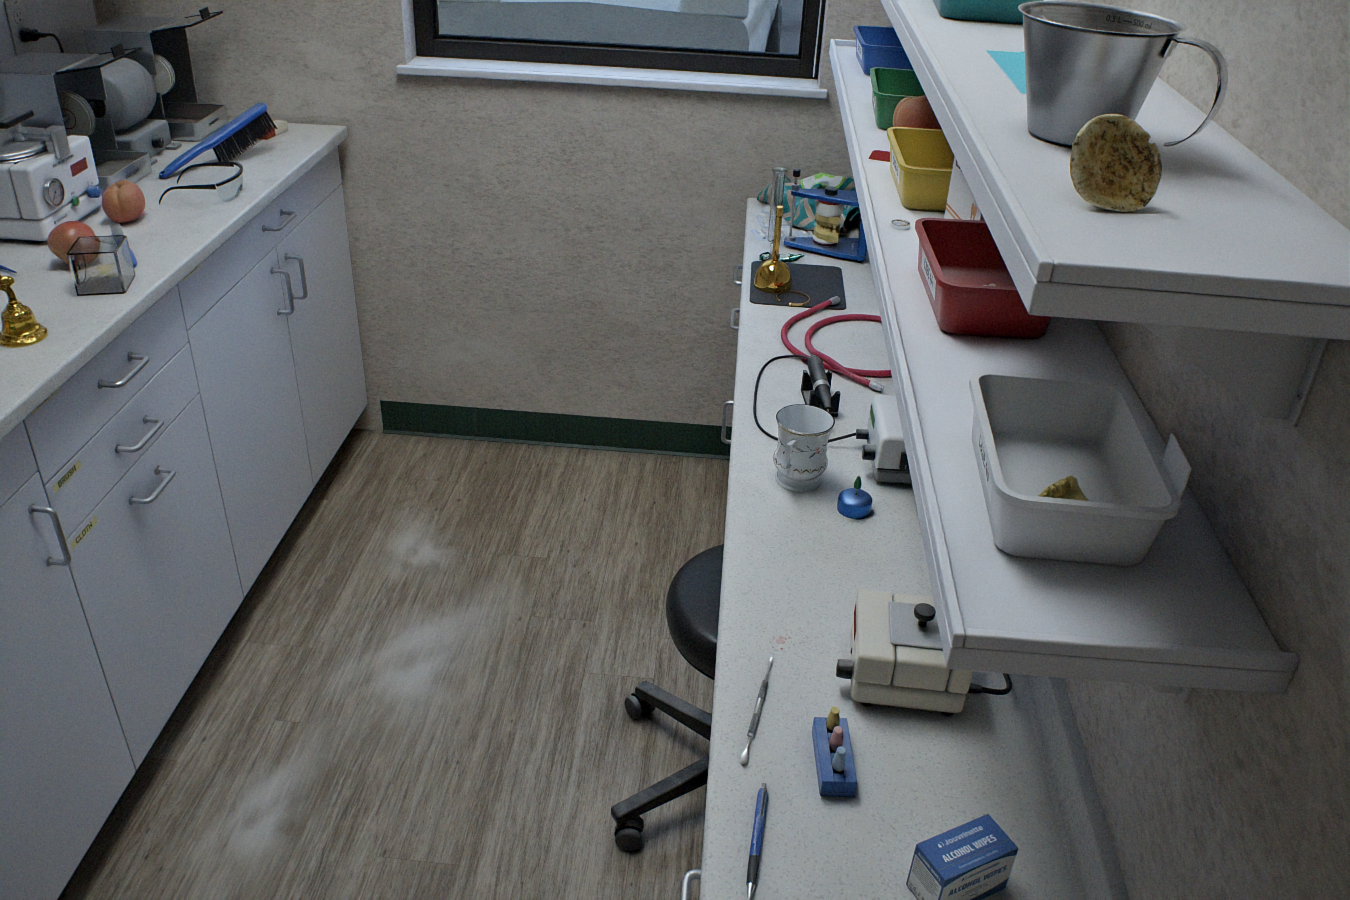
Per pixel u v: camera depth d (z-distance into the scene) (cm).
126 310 178.9
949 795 112.8
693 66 268.6
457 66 264.7
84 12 257.2
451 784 212.1
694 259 285.8
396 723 224.9
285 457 257.6
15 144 198.0
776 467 159.3
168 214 216.0
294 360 258.5
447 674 237.6
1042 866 105.6
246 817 203.0
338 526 281.1
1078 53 76.0
